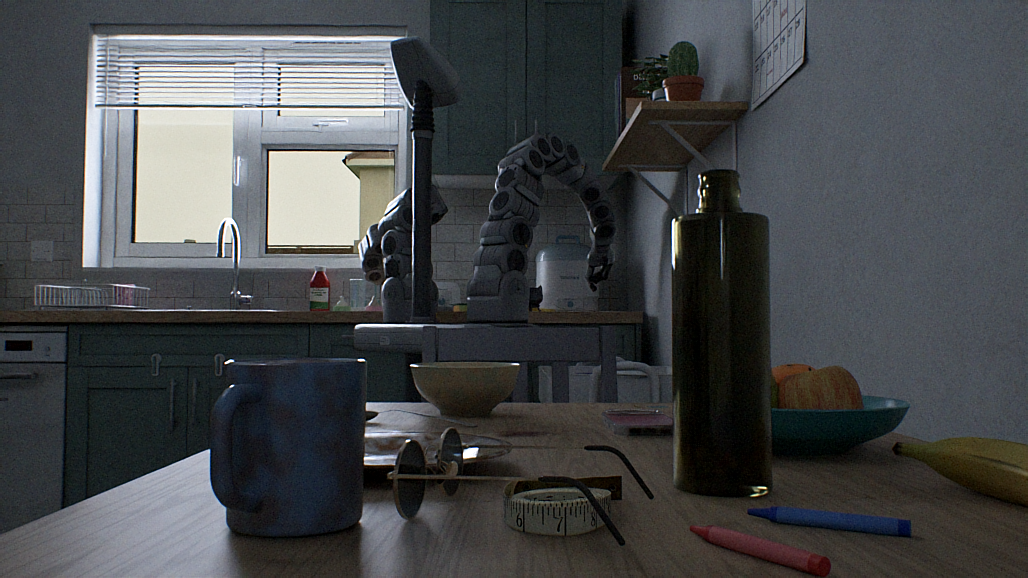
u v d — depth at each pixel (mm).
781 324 1547
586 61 3208
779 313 1558
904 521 479
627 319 2857
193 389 2816
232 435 482
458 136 3189
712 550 449
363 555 438
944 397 973
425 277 2369
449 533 485
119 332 2865
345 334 2874
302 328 2873
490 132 3191
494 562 425
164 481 647
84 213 3485
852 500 580
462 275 3481
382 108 3554
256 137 3657
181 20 3525
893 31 1103
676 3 2504
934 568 416
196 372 2862
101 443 2855
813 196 1388
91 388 2863
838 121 1284
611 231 2720
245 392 457
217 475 439
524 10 3207
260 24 3539
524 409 1224
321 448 476
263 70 3577
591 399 1914
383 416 1124
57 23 3519
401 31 3552
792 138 1490
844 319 1260
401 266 2556
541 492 520
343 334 2874
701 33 2184
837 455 786
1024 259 824
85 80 3509
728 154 1917
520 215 2299
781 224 1548
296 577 399
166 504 563
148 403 2863
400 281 2558
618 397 1935
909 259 1058
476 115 3194
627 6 3512
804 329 1428
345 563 423
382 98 3562
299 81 3570
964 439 614
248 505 458
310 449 473
